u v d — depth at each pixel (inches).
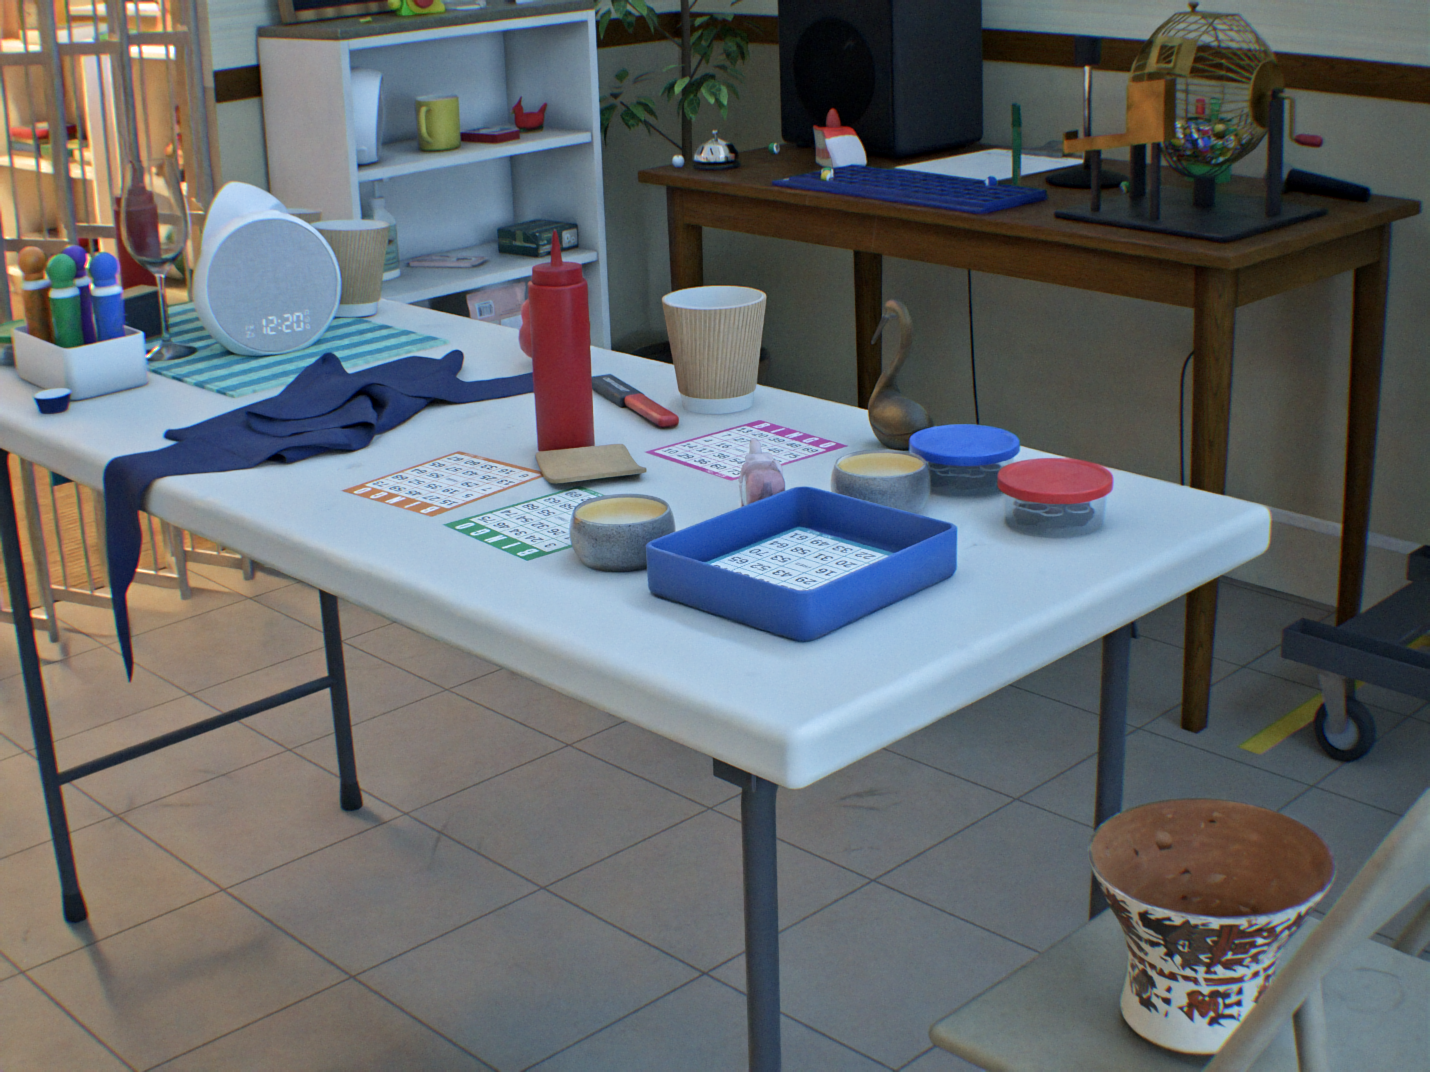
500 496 68.29
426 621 60.41
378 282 95.19
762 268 165.28
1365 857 99.39
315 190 135.89
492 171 153.71
